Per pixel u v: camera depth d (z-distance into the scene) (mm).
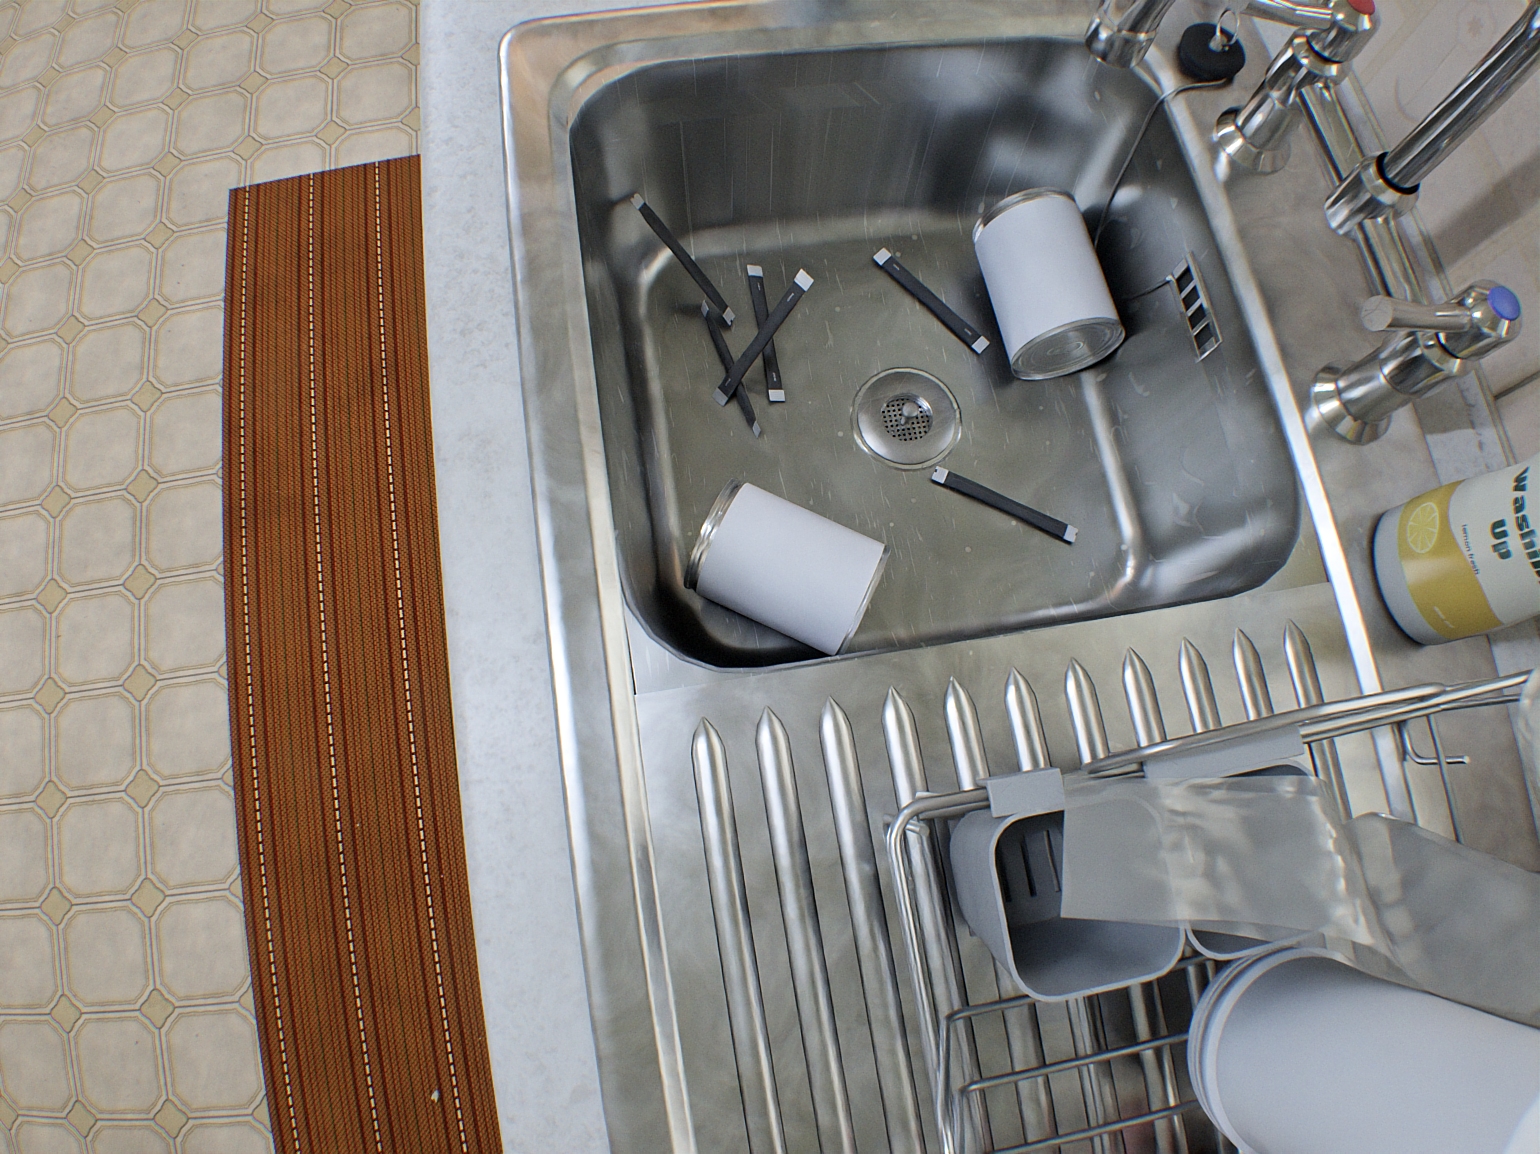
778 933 381
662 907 381
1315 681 421
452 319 440
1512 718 421
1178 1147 364
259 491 1334
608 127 510
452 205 457
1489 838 402
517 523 416
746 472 602
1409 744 407
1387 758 413
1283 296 470
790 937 380
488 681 397
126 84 1521
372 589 1307
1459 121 340
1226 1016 319
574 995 367
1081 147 584
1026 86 550
